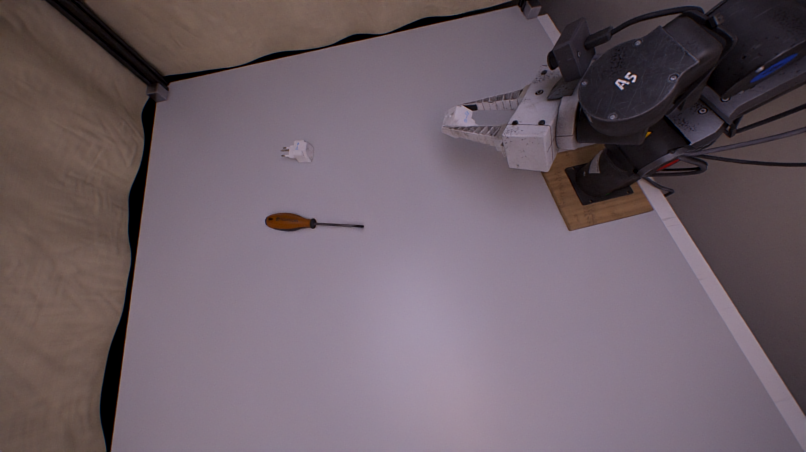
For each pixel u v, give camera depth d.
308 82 0.620
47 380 0.365
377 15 0.620
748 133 0.470
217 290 0.465
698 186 0.565
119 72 0.572
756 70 0.185
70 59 0.493
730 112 0.307
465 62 0.612
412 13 0.649
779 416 0.359
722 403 0.367
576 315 0.416
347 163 0.538
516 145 0.280
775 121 0.435
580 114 0.255
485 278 0.444
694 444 0.354
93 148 0.487
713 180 0.536
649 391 0.377
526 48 0.615
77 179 0.459
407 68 0.616
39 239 0.376
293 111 0.593
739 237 0.514
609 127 0.211
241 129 0.584
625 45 0.190
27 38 0.433
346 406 0.393
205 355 0.429
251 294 0.459
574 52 0.217
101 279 0.441
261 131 0.579
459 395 0.389
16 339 0.341
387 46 0.645
